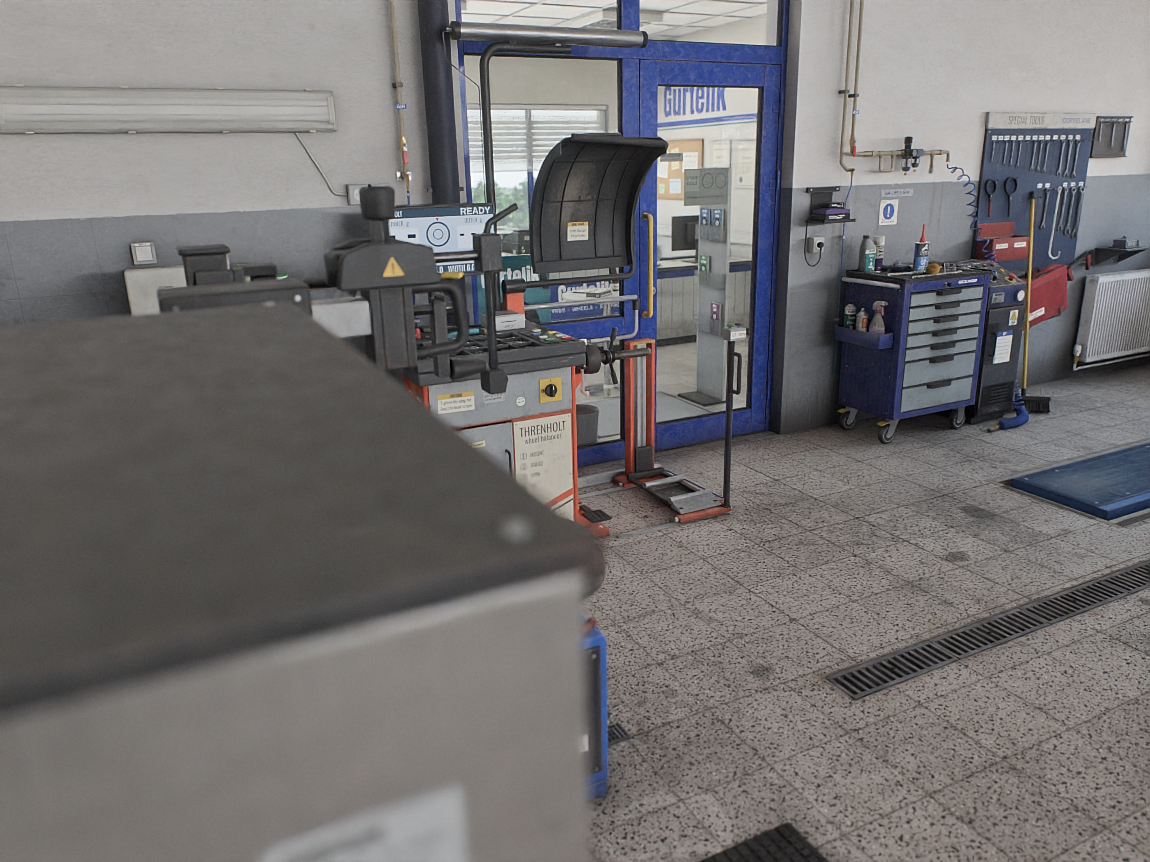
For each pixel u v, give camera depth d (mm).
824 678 2831
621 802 2302
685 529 4010
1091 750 2456
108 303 3499
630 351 3980
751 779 2375
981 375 5336
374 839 479
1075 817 2209
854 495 4367
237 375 912
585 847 555
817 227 5066
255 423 735
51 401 824
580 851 554
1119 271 6498
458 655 473
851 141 4947
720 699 2733
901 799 2287
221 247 2131
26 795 388
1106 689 2734
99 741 396
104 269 3461
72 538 509
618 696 2762
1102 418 5535
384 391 831
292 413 763
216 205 3586
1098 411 5688
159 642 395
